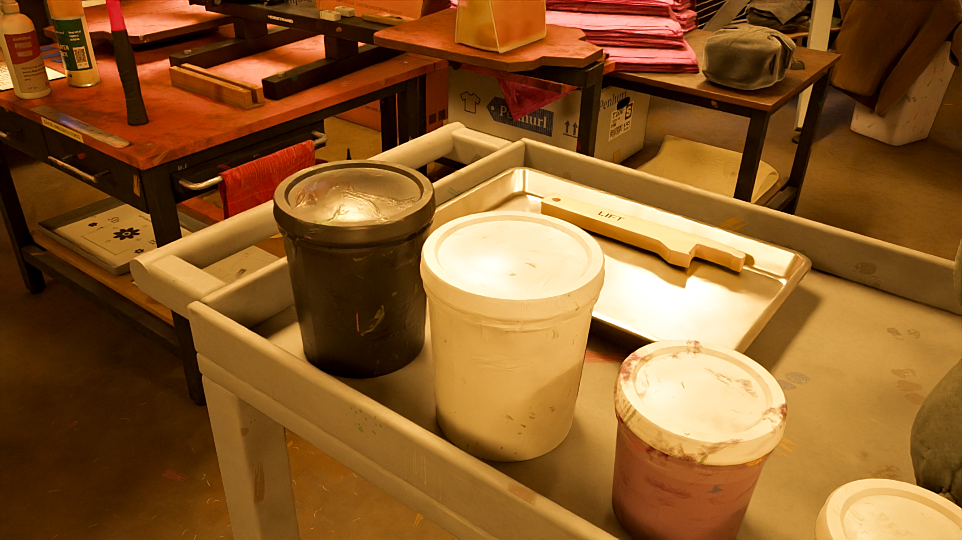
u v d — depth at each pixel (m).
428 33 1.584
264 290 0.640
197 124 1.533
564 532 0.422
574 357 0.492
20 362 1.863
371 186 0.574
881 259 0.703
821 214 2.635
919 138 3.235
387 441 0.495
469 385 0.491
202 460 1.601
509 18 1.453
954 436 0.452
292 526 0.724
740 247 0.744
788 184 2.522
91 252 1.979
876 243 0.702
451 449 0.466
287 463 0.687
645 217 0.796
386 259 0.538
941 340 0.651
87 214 2.153
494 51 1.474
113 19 1.419
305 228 0.521
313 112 1.715
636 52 2.128
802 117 3.167
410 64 1.913
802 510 0.490
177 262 0.650
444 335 0.485
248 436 0.634
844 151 3.126
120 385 1.798
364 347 0.575
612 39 2.150
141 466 1.583
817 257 0.739
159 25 1.909
